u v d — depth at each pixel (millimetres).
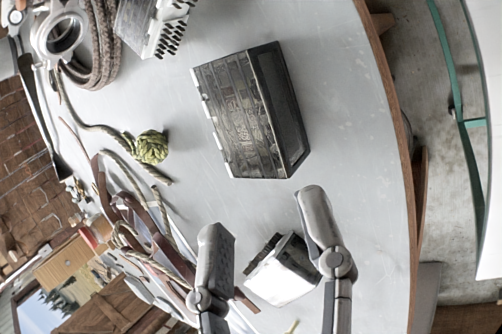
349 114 186
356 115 183
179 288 601
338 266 82
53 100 536
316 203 108
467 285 1089
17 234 1420
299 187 244
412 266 224
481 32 173
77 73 346
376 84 164
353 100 179
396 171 183
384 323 267
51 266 636
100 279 6767
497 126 202
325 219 100
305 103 202
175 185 362
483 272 271
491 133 211
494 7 148
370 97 171
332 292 77
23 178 1531
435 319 1196
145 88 302
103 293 2686
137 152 303
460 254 1066
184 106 278
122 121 368
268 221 290
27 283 3846
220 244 121
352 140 194
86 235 616
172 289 626
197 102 265
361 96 174
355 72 169
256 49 166
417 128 990
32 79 554
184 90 267
